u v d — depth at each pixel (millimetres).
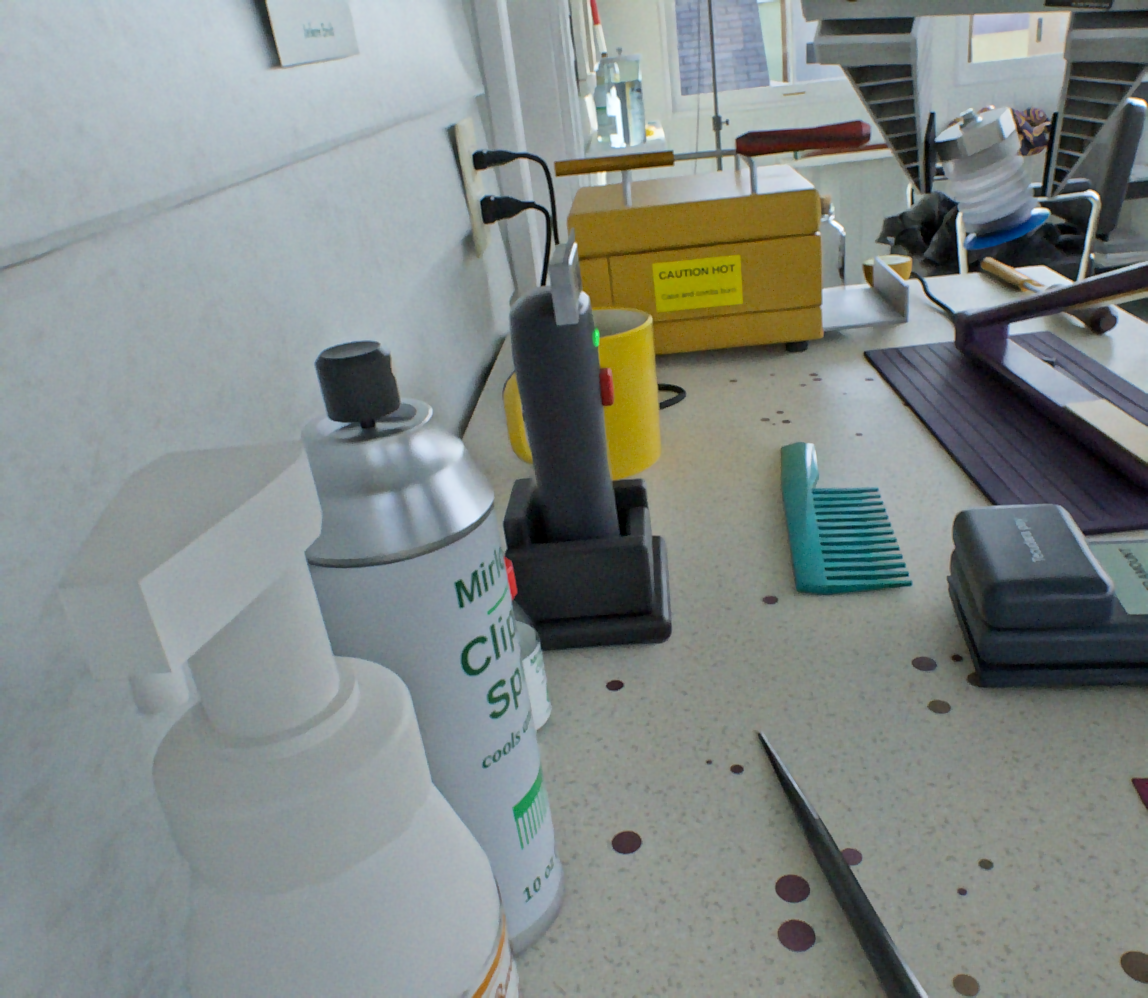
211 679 149
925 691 408
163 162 329
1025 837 331
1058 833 331
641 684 433
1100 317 786
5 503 242
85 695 273
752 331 822
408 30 724
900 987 278
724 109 3883
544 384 428
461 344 797
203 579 126
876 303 894
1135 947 289
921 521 542
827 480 603
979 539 417
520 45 1878
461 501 254
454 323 787
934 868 323
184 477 145
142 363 313
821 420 693
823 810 352
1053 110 3863
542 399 431
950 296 948
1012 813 342
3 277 256
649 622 455
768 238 792
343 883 156
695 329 822
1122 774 353
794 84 3878
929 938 299
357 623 252
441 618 256
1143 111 2690
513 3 1847
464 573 257
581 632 457
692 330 822
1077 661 391
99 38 304
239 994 159
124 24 321
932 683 412
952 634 442
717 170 3649
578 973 301
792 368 804
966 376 731
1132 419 584
